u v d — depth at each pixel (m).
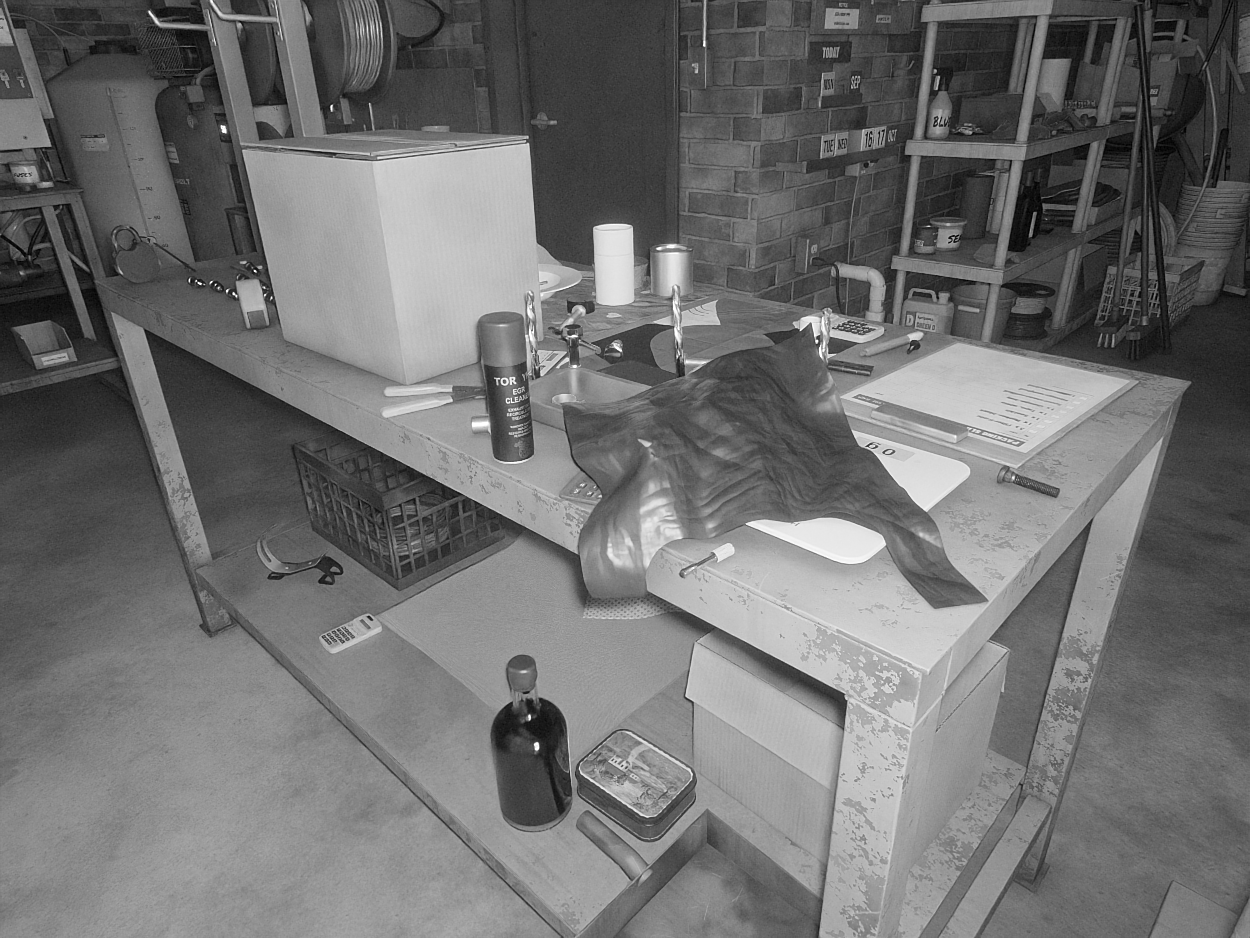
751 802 1.234
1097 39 4.220
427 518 2.067
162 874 1.393
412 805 1.507
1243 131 4.161
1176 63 3.574
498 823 1.238
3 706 1.779
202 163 4.166
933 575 0.624
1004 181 3.483
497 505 0.840
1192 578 2.077
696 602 0.672
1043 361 1.040
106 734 1.694
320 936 1.285
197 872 1.395
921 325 3.356
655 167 2.952
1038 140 2.887
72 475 2.807
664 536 0.671
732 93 2.458
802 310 1.295
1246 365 3.432
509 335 0.767
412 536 1.900
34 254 4.857
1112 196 3.720
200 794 1.545
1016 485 0.754
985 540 0.671
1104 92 3.294
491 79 3.154
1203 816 1.438
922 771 0.611
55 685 1.836
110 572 2.249
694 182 2.666
